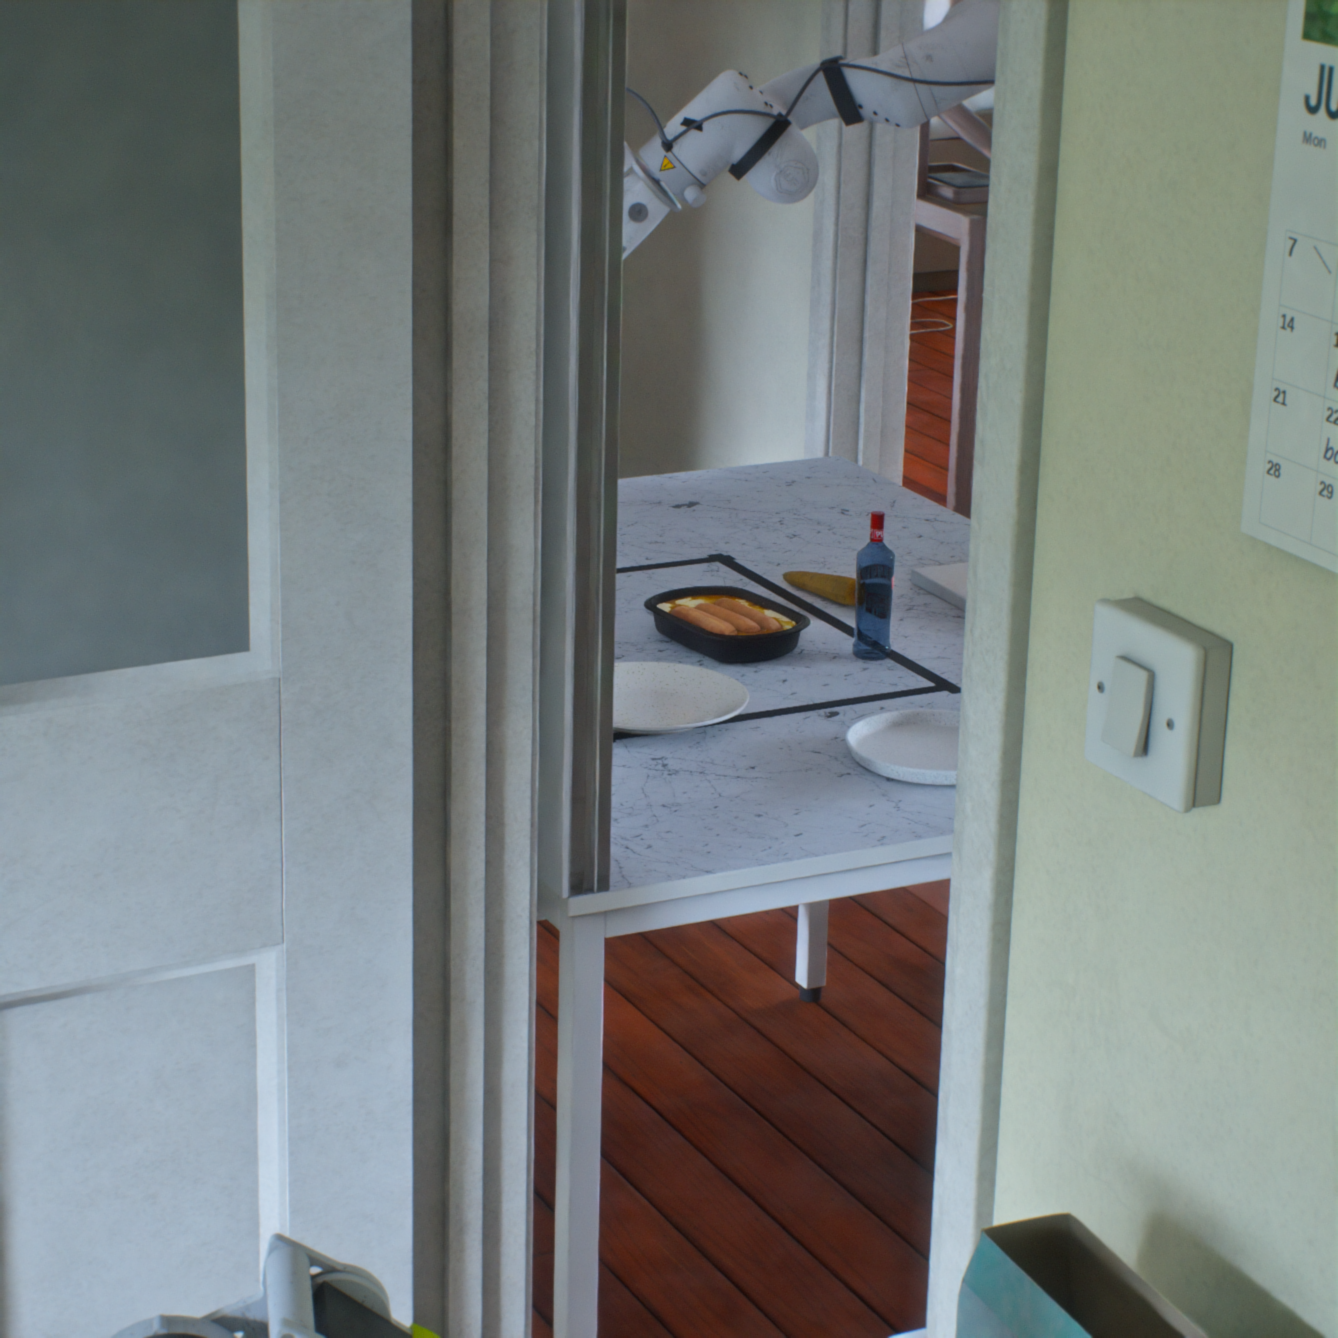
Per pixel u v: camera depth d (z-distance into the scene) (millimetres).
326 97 2383
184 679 2468
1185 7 1559
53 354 2356
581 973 2861
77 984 2497
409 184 2434
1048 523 1720
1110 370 1652
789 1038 4323
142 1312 2626
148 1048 2558
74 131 2316
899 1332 3614
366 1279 1384
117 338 2376
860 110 3538
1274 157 1512
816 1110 4124
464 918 2682
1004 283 1704
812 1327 3618
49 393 2363
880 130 4722
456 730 2627
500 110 2499
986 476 1743
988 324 1726
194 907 2525
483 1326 2826
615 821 2993
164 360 2398
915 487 6921
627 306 5416
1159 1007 1683
